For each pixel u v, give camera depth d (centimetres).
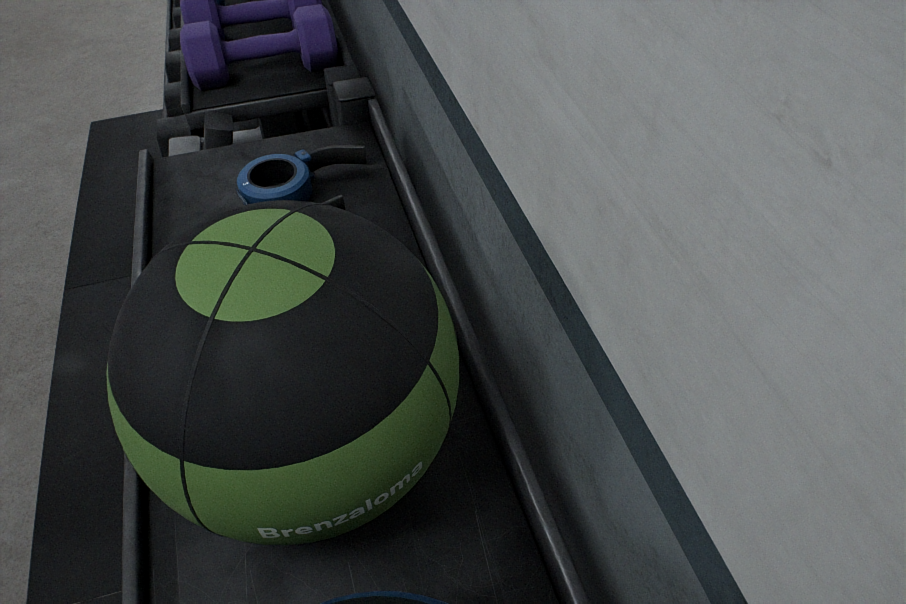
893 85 17.1
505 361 66.7
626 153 32.7
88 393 164.0
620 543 46.0
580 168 38.5
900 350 19.0
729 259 26.4
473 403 53.5
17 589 130.3
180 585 43.0
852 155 19.1
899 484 20.0
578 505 53.7
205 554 44.6
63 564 134.0
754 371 26.4
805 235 21.9
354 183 73.3
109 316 182.0
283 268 32.5
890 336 19.2
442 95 66.8
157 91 267.7
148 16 318.8
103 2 331.7
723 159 25.3
